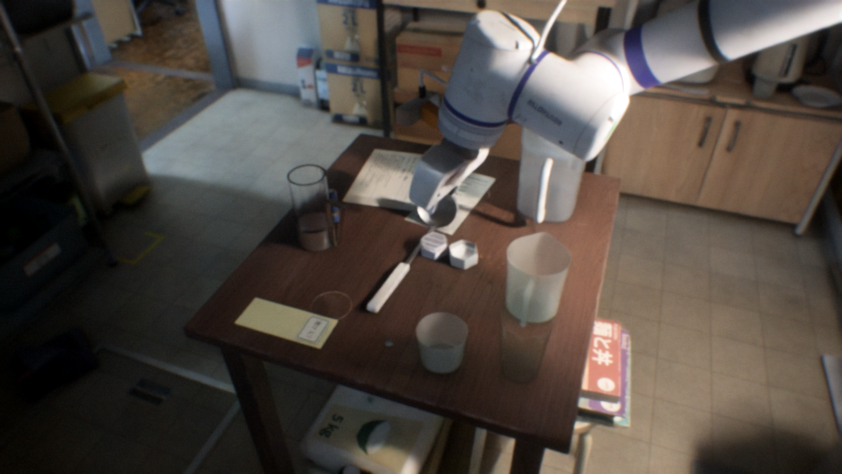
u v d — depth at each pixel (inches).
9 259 68.17
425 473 51.85
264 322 35.64
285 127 113.26
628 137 85.05
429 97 35.58
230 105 121.20
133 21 162.24
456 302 36.82
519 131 91.44
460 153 34.92
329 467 50.98
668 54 29.41
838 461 41.20
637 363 67.32
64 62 87.56
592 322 35.32
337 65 106.18
